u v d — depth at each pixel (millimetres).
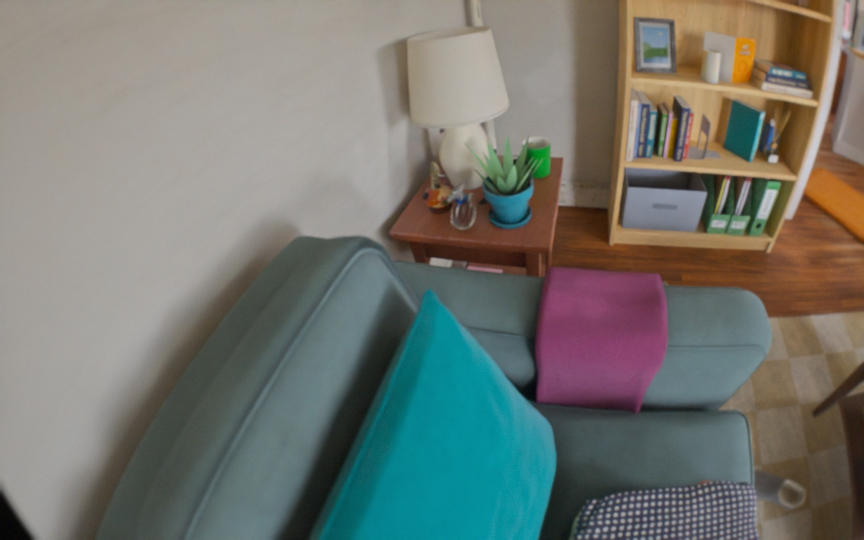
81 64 172
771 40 1030
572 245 1566
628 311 523
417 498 211
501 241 772
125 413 212
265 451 197
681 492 324
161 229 318
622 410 555
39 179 138
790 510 436
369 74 774
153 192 305
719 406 553
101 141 222
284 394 242
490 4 1336
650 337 473
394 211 946
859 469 343
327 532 166
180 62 318
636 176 1574
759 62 1005
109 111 227
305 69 568
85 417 147
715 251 1392
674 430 480
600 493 416
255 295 378
